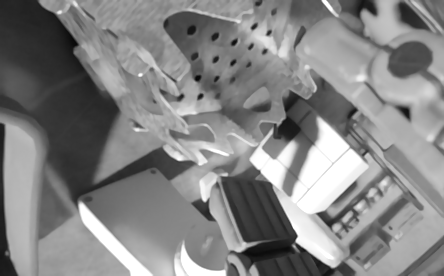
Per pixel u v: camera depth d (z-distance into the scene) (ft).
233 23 0.219
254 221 0.189
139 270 0.285
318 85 0.826
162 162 0.390
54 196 0.164
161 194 0.364
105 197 0.251
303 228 1.385
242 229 0.172
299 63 0.374
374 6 0.440
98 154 0.207
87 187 0.219
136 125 0.213
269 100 0.625
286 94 0.683
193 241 0.320
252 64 0.348
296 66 0.384
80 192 0.209
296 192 0.948
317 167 0.903
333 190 0.990
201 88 0.287
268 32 0.322
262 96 0.568
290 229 0.222
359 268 10.194
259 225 0.189
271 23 0.279
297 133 0.816
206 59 0.241
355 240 9.635
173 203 0.384
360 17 0.508
